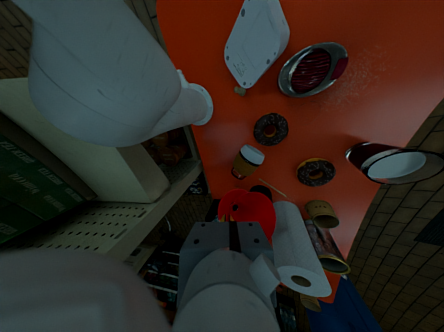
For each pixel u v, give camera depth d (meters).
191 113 0.309
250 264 0.107
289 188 0.481
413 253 1.483
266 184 0.499
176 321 0.083
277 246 0.389
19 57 1.526
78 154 0.322
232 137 0.437
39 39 0.120
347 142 0.362
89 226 0.351
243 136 0.425
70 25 0.098
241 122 0.404
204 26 0.321
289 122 0.370
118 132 0.169
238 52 0.303
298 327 3.186
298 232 0.398
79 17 0.099
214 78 0.364
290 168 0.440
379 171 0.307
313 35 0.286
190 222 2.406
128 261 0.416
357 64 0.293
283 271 0.352
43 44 0.120
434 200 1.196
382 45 0.279
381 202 1.294
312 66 0.306
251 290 0.087
